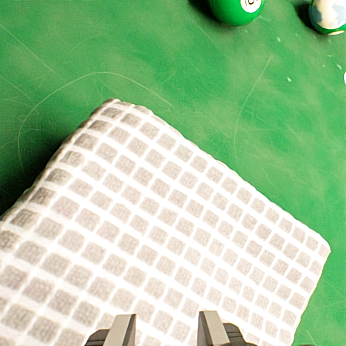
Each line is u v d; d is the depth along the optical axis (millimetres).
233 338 130
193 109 331
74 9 299
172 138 220
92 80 285
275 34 441
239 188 235
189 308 198
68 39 286
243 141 352
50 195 179
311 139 410
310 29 489
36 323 157
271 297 239
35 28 274
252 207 237
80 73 282
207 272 212
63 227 175
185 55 349
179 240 207
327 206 386
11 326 151
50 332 158
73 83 276
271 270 239
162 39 340
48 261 167
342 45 522
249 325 221
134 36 323
